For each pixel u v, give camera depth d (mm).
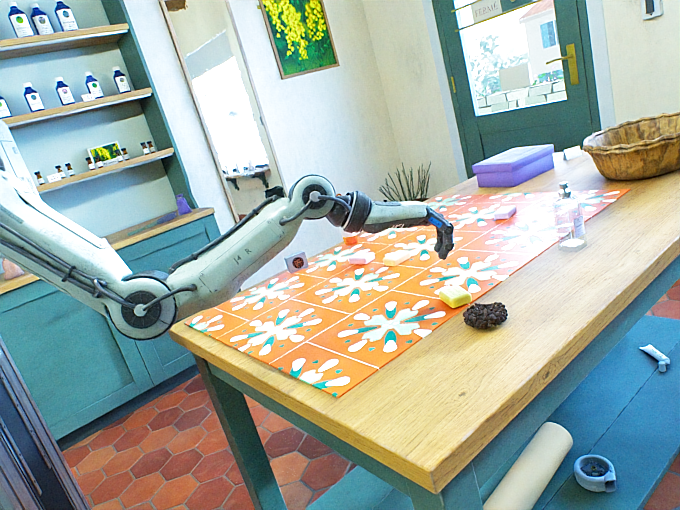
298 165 3427
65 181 2348
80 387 2295
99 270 675
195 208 2739
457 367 667
